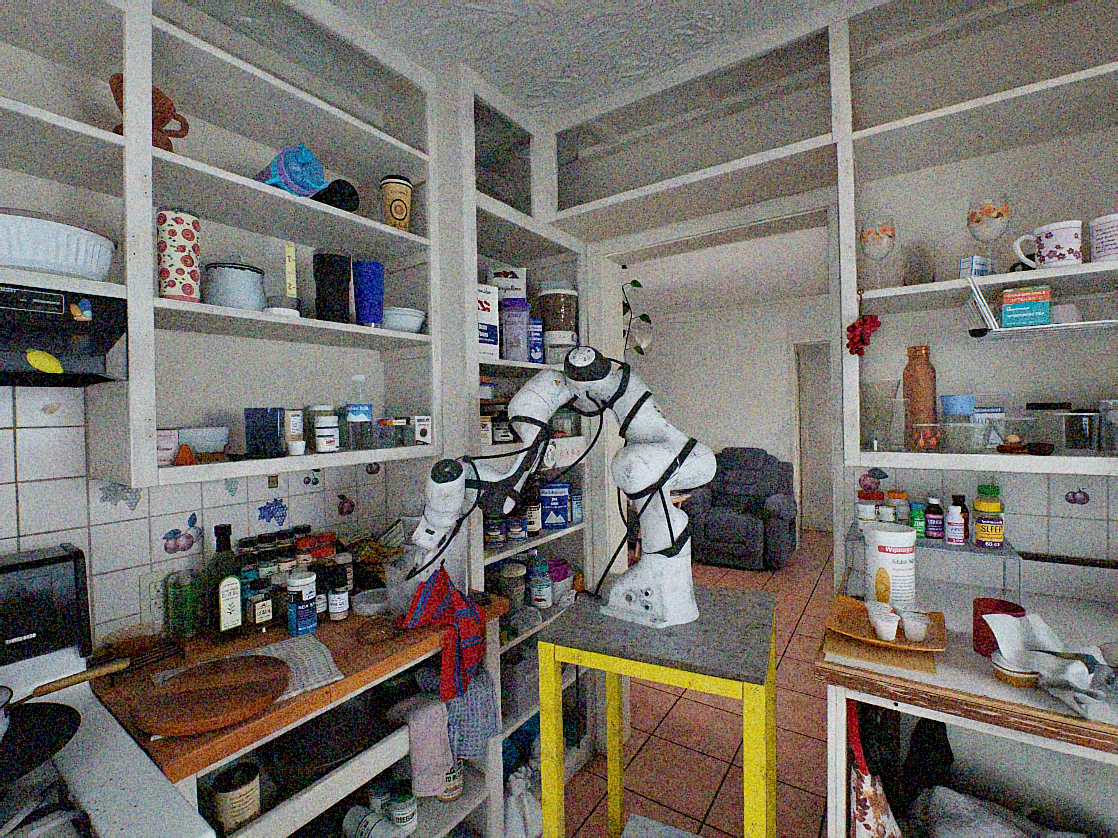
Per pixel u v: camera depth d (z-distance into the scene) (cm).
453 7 126.3
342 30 126.3
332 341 144.4
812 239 311.1
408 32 134.0
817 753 200.0
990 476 133.5
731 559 430.9
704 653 94.0
